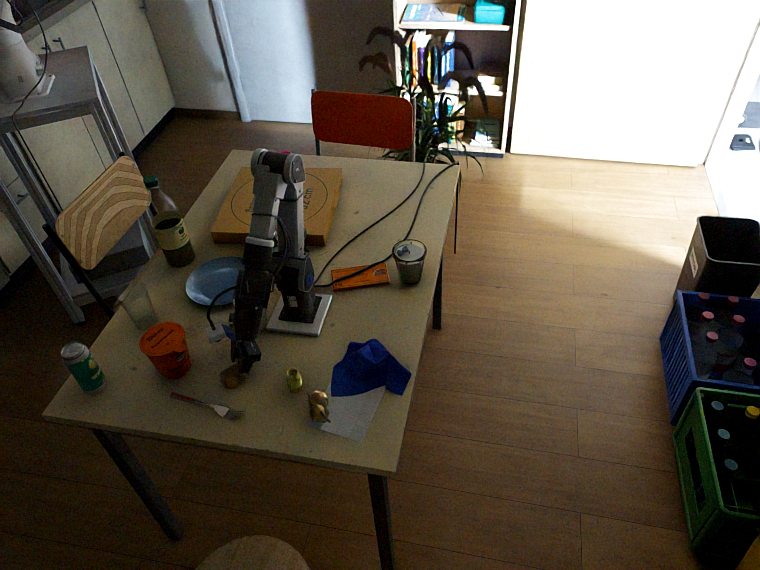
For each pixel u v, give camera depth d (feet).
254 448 4.074
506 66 10.353
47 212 8.629
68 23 9.238
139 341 4.372
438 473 6.467
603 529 5.955
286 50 11.055
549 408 6.973
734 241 7.416
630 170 10.270
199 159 11.326
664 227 9.156
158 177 10.957
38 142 8.880
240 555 4.477
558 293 8.287
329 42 10.773
